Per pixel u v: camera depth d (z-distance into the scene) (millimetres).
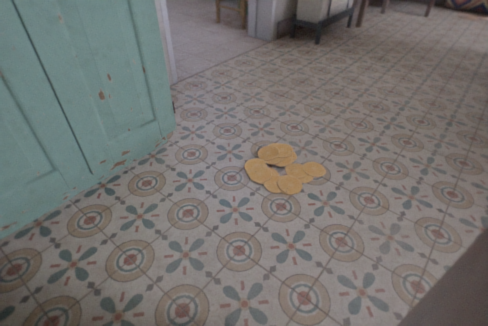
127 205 895
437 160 1081
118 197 919
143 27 793
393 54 1893
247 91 1474
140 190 944
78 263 747
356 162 1065
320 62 1774
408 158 1087
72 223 841
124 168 1023
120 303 673
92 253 769
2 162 667
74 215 863
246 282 715
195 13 2586
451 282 341
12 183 707
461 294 290
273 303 677
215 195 932
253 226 842
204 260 758
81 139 791
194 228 834
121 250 778
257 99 1413
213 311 662
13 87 621
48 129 713
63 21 647
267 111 1329
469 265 312
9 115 641
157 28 827
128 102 858
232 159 1068
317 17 1930
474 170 1042
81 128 778
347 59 1817
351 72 1669
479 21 2518
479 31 2299
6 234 803
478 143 1166
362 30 2275
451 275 355
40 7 598
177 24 2328
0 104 619
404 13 2685
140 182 971
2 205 705
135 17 764
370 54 1887
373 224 854
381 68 1718
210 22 2382
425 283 720
